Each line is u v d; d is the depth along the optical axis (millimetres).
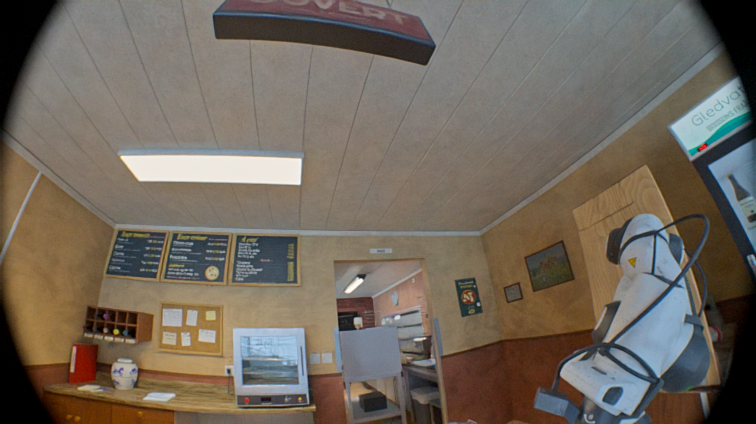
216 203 1786
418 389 3000
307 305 2152
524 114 1274
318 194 1866
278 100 1060
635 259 358
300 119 1190
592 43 815
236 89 955
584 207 1112
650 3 575
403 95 1129
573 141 1515
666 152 1057
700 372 158
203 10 613
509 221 2583
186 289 1864
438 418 2567
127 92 786
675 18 595
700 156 593
